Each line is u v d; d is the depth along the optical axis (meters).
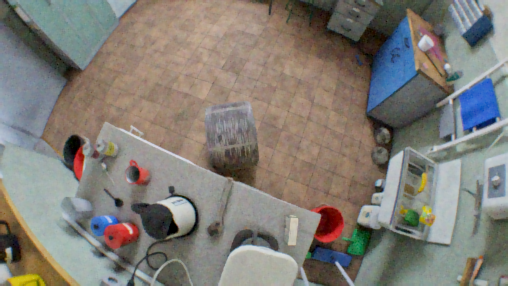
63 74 1.898
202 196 0.786
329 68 2.002
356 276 1.484
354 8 1.590
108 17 1.855
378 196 1.577
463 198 0.739
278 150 1.754
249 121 1.270
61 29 1.270
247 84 1.903
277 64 1.978
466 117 0.792
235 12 2.169
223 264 0.722
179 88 1.870
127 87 1.862
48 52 1.482
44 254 0.218
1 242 0.149
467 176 0.755
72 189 1.079
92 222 0.624
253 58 1.986
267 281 0.430
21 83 1.137
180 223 0.593
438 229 0.847
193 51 1.990
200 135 1.760
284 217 0.779
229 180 0.807
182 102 1.833
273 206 0.788
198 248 0.733
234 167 1.395
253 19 2.143
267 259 0.445
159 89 1.862
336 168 1.734
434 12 1.261
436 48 1.095
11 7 0.574
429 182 1.053
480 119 0.666
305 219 0.779
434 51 1.073
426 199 1.027
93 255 0.600
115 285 0.465
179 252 0.724
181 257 0.719
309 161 1.741
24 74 1.140
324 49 2.069
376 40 2.058
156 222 0.527
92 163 0.793
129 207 0.756
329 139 1.799
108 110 1.790
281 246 0.749
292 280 0.432
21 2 0.577
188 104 1.830
